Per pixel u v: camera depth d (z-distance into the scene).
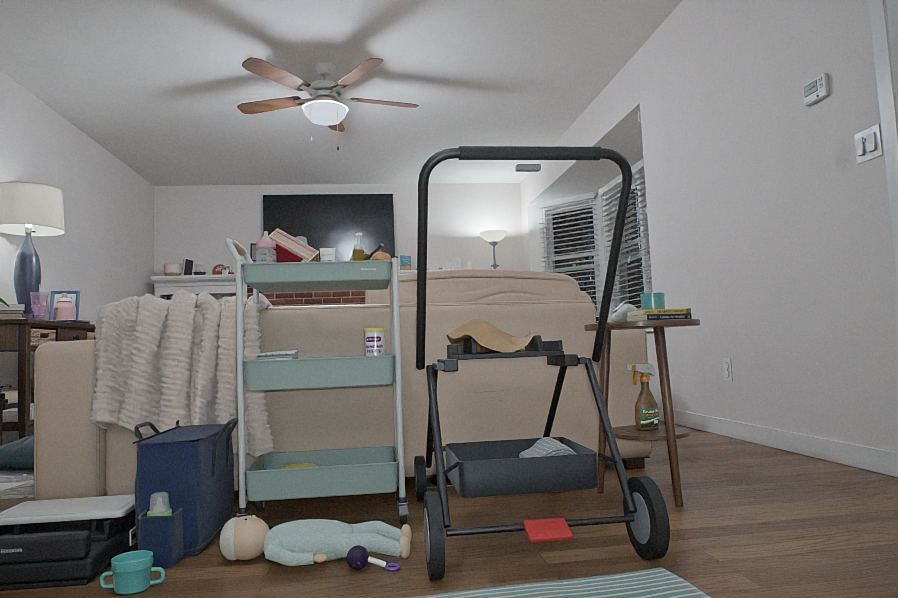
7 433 3.930
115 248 5.758
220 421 2.030
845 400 2.374
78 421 2.027
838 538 1.532
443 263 7.192
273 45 3.837
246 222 6.953
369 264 1.846
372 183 7.141
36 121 4.407
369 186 7.159
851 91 2.296
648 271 5.358
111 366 1.997
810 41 2.500
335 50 3.936
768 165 2.796
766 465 2.432
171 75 4.184
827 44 2.407
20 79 4.131
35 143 4.387
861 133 2.248
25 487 2.501
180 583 1.409
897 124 2.091
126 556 1.418
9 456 2.844
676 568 1.385
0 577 1.392
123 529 1.655
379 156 6.151
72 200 4.930
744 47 2.941
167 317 2.094
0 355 3.898
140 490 1.582
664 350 1.962
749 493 2.014
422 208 1.466
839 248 2.384
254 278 1.803
